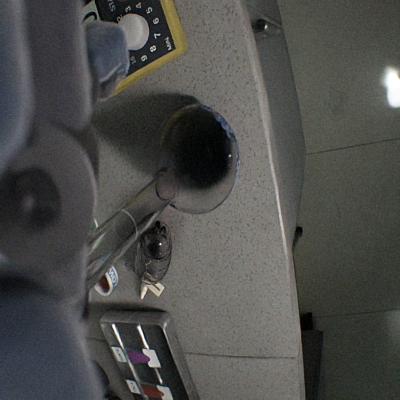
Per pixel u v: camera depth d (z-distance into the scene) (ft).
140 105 0.946
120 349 1.247
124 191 1.083
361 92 2.976
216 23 0.770
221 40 0.781
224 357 1.152
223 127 0.763
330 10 2.829
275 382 1.091
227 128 0.774
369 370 3.994
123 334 1.344
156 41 0.785
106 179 1.101
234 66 0.791
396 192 3.123
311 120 3.330
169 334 1.158
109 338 1.332
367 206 3.339
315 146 3.406
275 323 1.002
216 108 0.851
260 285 0.978
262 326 1.028
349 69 2.956
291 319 0.970
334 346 4.130
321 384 3.412
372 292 3.627
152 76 0.897
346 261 3.668
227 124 0.786
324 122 3.272
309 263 3.902
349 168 3.305
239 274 0.997
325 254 3.767
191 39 0.813
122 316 1.253
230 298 1.044
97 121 1.035
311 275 3.943
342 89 3.063
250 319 1.039
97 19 0.795
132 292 1.239
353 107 3.070
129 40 0.743
